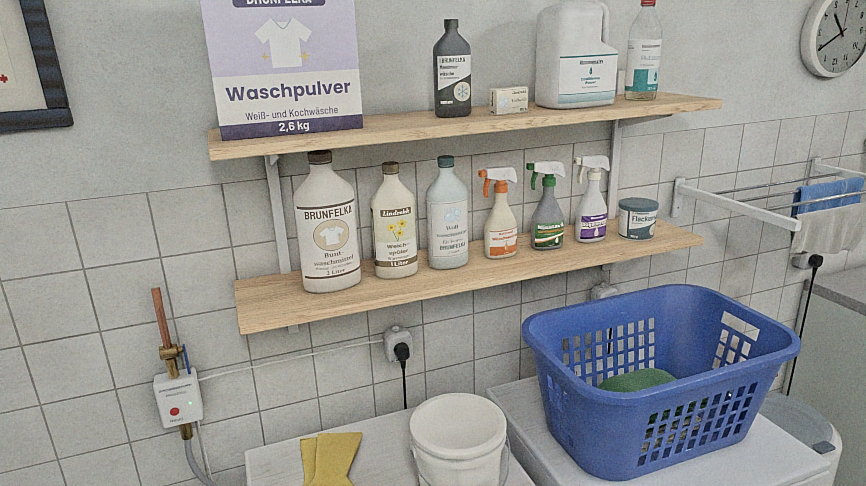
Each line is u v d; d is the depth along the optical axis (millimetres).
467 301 1599
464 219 1340
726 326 1497
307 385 1506
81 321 1259
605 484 1275
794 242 1447
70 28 1088
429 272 1350
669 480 1280
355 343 1517
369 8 1266
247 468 1360
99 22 1101
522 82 1450
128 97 1157
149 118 1182
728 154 1767
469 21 1353
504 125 1201
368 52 1294
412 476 1318
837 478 2081
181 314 1332
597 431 1216
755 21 1645
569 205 1619
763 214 1456
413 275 1337
